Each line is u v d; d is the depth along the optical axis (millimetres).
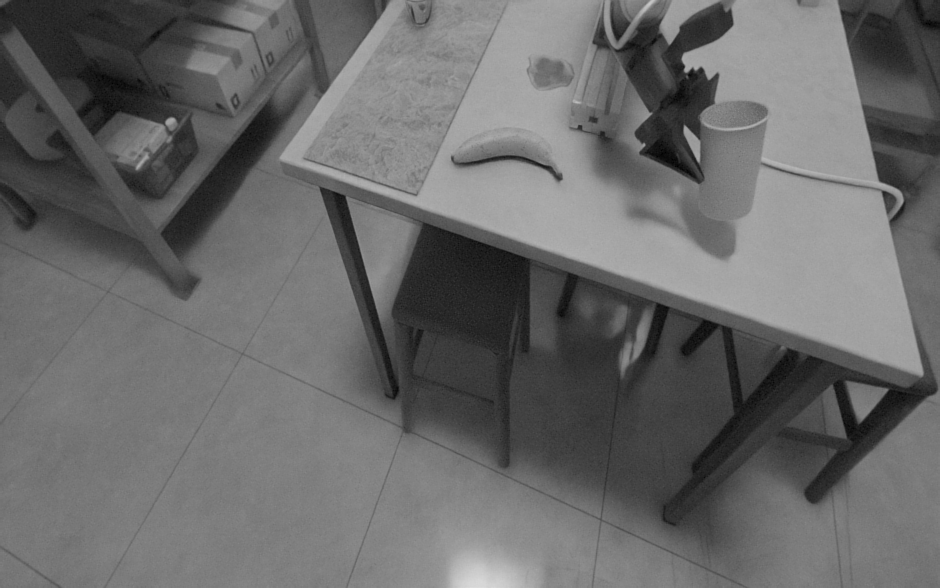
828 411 1275
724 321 574
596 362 1363
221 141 1557
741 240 613
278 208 1703
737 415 1020
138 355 1402
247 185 1767
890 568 1080
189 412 1306
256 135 1916
